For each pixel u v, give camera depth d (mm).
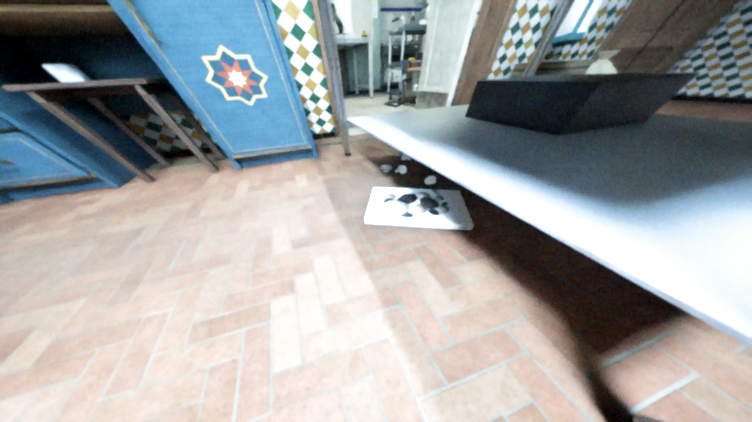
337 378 291
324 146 1224
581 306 357
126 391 291
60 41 744
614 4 1225
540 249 470
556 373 283
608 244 223
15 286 459
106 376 307
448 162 436
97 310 398
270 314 374
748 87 1564
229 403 274
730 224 239
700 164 369
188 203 732
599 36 1362
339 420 255
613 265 204
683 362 287
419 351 313
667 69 1777
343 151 1128
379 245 507
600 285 389
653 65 1727
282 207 677
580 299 368
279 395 278
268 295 407
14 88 571
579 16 1066
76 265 504
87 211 721
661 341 308
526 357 300
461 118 792
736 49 1556
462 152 482
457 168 408
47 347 346
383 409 262
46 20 565
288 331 348
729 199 279
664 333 318
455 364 297
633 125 595
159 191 826
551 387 271
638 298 364
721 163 368
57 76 643
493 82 658
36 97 600
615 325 329
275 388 285
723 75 1635
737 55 1559
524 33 1208
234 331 353
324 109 1223
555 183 339
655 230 237
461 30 1291
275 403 272
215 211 678
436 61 1579
